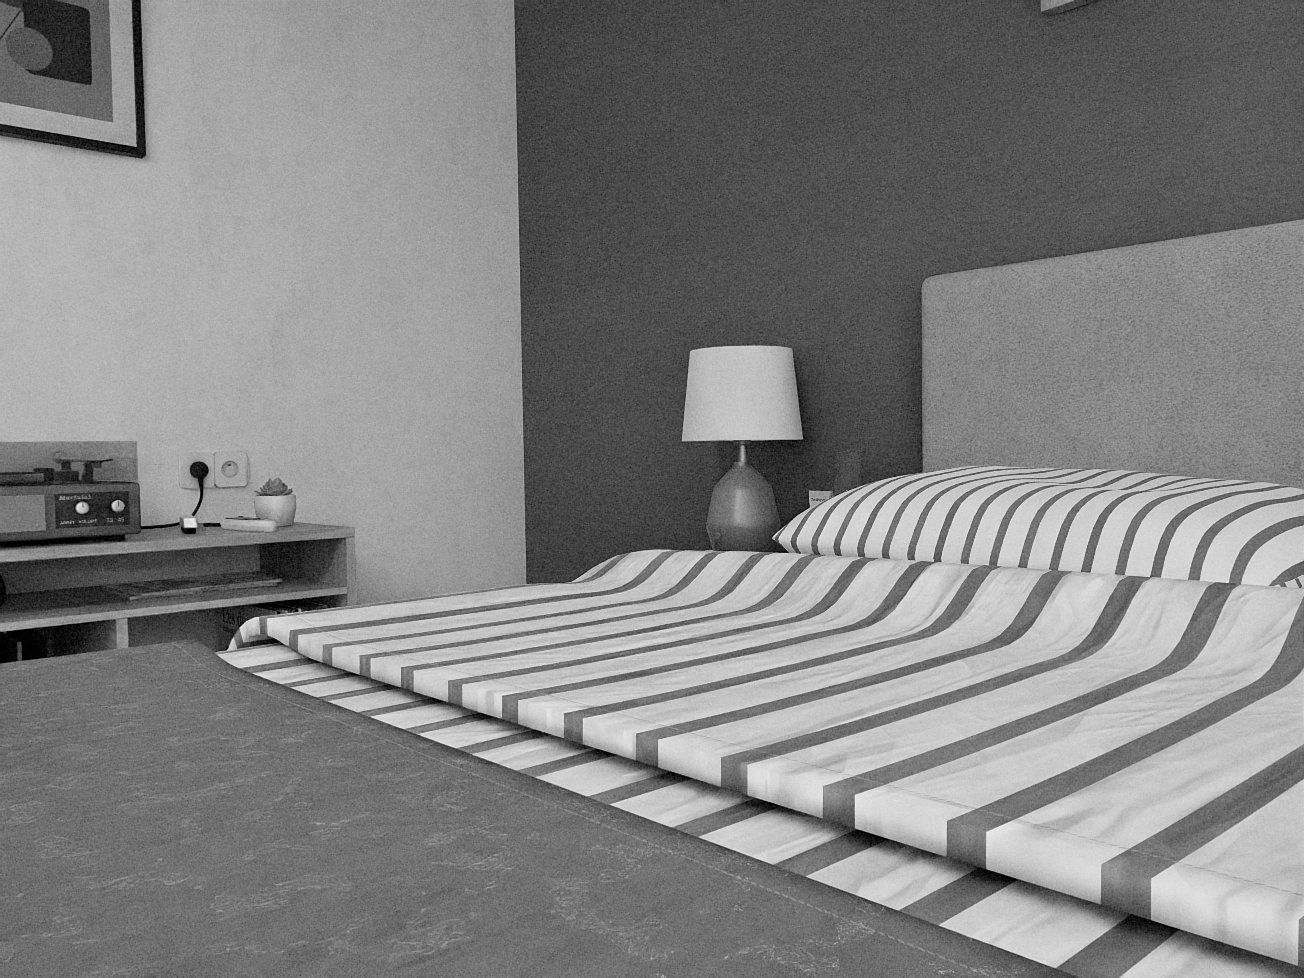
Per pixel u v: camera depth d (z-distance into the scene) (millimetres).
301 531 2089
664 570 1237
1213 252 1568
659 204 2544
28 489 1787
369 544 2680
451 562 2843
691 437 2125
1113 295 1680
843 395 2164
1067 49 1790
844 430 2165
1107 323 1689
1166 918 394
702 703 690
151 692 813
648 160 2567
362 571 2668
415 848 483
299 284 2543
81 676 853
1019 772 534
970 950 375
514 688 737
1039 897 448
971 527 1194
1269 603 792
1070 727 618
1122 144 1729
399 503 2735
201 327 2390
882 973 361
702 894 427
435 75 2782
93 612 1850
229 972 370
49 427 2188
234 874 456
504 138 2932
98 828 516
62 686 828
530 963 373
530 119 2911
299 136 2536
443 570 2827
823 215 2183
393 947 387
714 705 684
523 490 2998
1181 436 1612
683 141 2476
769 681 753
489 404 2915
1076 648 830
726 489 2144
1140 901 401
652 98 2548
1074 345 1730
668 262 2529
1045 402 1771
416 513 2769
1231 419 1559
